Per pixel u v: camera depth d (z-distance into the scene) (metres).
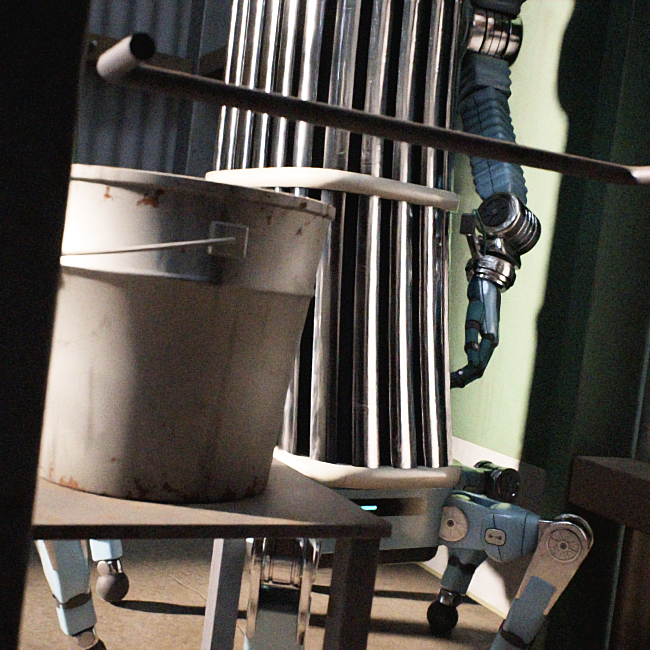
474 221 1.189
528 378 1.508
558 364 1.448
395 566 1.760
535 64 1.567
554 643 1.309
